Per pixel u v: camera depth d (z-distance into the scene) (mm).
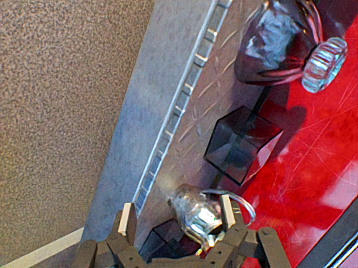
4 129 809
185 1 324
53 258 1396
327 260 526
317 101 488
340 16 445
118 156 436
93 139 1120
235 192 613
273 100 532
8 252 1121
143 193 427
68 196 1207
